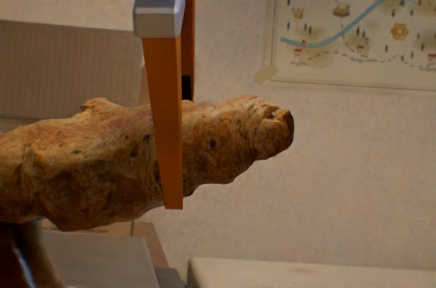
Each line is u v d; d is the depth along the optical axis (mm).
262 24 1943
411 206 1998
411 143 1989
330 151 1974
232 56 1942
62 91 1379
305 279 1757
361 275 1830
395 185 1992
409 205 1998
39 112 1381
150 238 1784
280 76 1951
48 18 1903
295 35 1948
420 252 2007
